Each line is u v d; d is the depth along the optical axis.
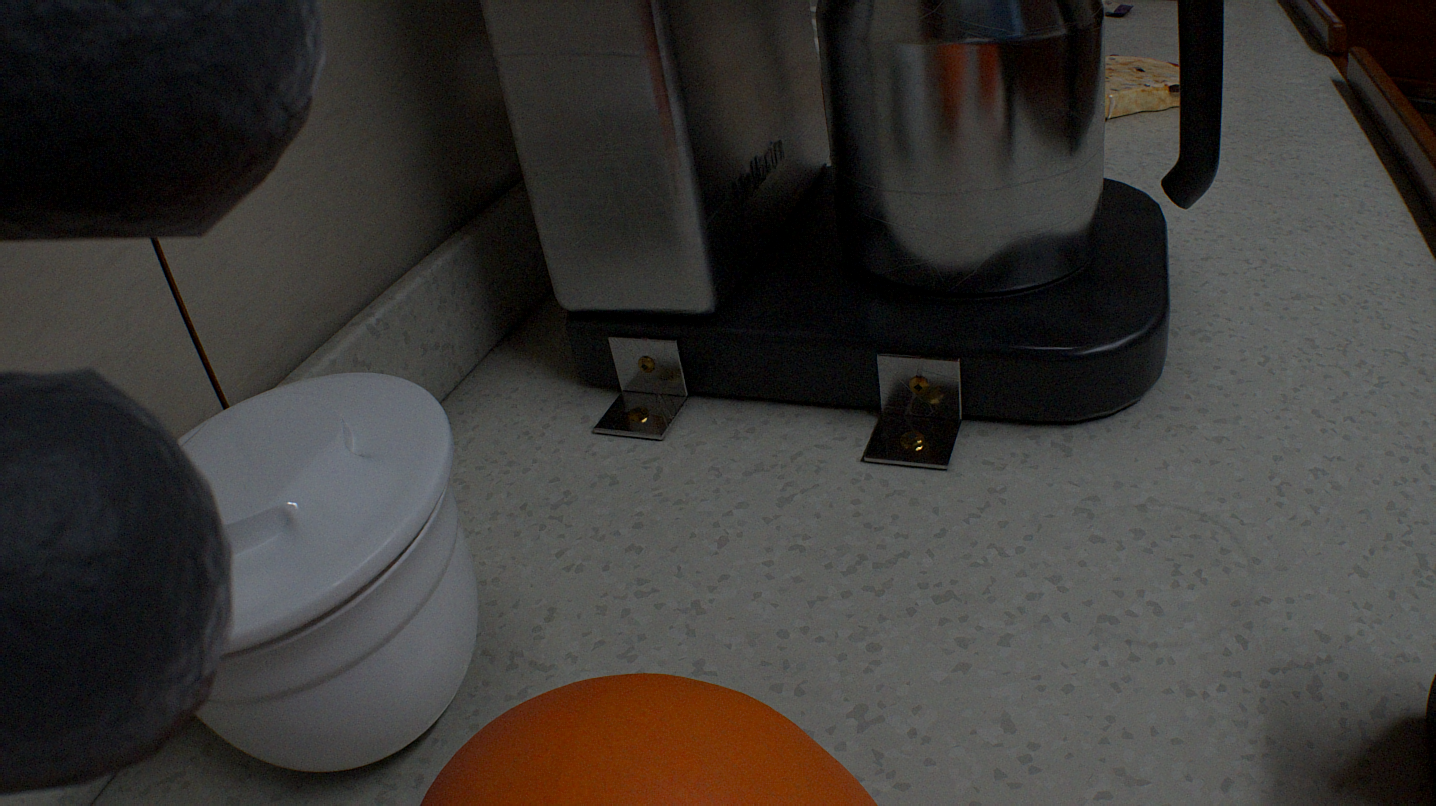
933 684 0.274
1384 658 0.241
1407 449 0.311
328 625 0.218
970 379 0.362
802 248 0.444
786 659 0.292
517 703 0.292
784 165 0.451
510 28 0.347
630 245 0.386
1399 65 2.188
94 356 0.285
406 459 0.248
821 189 0.498
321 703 0.230
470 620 0.274
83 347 0.280
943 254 0.371
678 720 0.153
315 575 0.214
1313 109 0.610
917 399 0.373
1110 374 0.347
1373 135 0.561
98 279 0.284
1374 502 0.294
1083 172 0.359
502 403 0.441
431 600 0.250
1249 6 0.882
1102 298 0.369
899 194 0.366
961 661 0.279
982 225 0.359
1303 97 0.633
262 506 0.223
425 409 0.269
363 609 0.226
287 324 0.373
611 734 0.148
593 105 0.355
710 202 0.379
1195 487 0.320
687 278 0.386
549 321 0.500
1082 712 0.255
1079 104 0.341
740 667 0.292
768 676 0.288
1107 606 0.285
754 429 0.393
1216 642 0.264
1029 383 0.353
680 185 0.364
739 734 0.155
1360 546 0.279
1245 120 0.602
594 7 0.330
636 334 0.410
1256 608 0.270
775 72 0.431
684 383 0.412
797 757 0.156
